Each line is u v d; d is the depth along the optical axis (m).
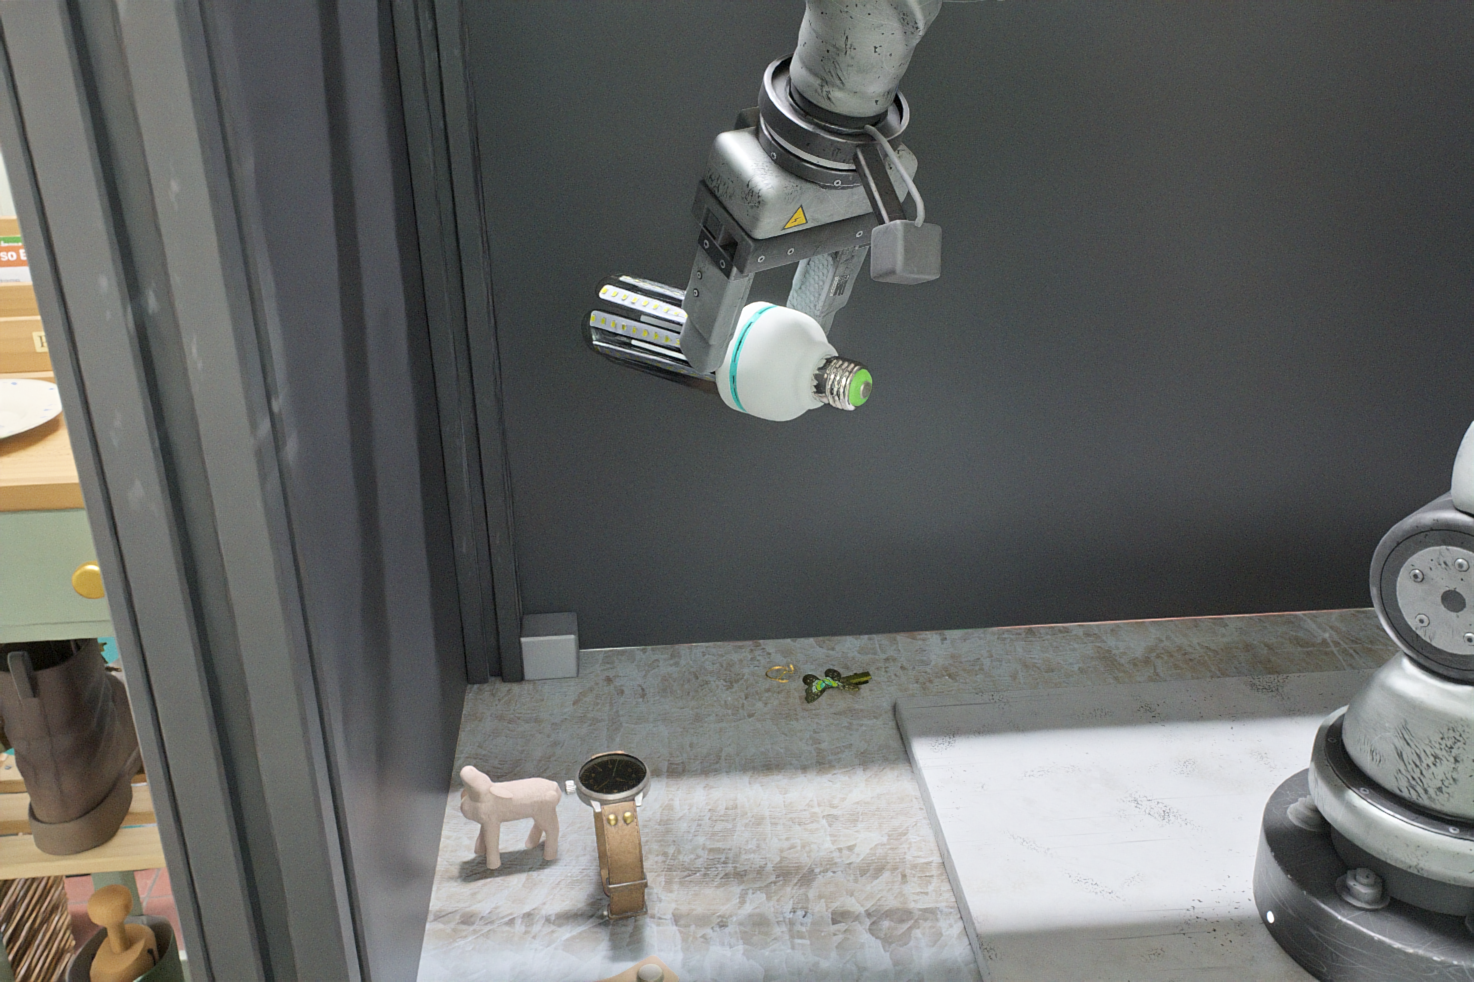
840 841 0.895
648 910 0.842
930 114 0.950
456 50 0.872
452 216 0.922
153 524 0.378
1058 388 1.039
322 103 0.658
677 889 0.858
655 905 0.846
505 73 0.918
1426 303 1.033
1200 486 1.081
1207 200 0.989
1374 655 1.078
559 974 0.798
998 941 0.791
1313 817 0.799
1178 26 0.939
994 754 0.944
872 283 0.995
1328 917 0.746
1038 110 0.954
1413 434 1.077
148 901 1.989
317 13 0.658
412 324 0.883
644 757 0.976
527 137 0.936
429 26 0.873
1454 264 1.023
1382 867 0.754
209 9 0.350
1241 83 0.957
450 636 0.982
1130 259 1.002
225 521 0.379
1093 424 1.053
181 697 0.400
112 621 0.389
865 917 0.834
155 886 2.017
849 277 0.765
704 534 1.066
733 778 0.953
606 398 1.015
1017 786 0.914
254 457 0.372
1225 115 0.965
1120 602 1.119
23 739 1.260
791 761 0.969
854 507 1.066
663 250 0.974
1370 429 1.072
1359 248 1.012
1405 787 0.726
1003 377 1.032
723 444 1.037
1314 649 1.086
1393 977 0.730
